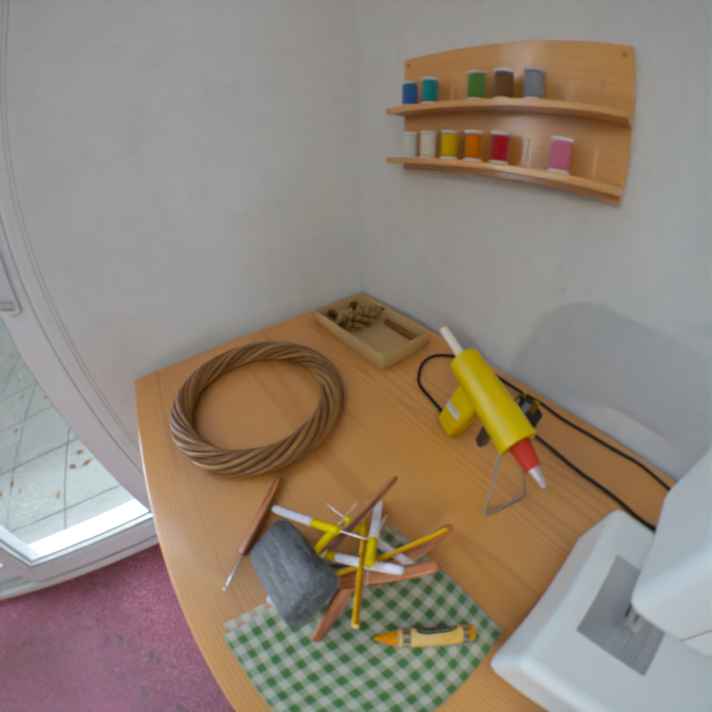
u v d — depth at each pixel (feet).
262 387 1.495
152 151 1.153
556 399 1.389
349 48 1.432
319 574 0.597
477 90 0.959
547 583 0.668
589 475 0.971
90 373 1.408
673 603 0.172
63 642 1.194
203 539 0.834
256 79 1.262
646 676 0.187
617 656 0.274
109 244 1.226
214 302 1.779
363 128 1.756
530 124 0.946
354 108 1.698
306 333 1.917
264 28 1.099
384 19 1.189
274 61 1.253
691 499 0.275
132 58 0.814
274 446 1.068
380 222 2.016
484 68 0.955
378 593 0.714
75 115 0.794
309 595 0.558
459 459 1.115
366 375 1.565
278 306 2.100
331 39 1.338
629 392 1.038
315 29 1.248
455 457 1.124
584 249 1.032
